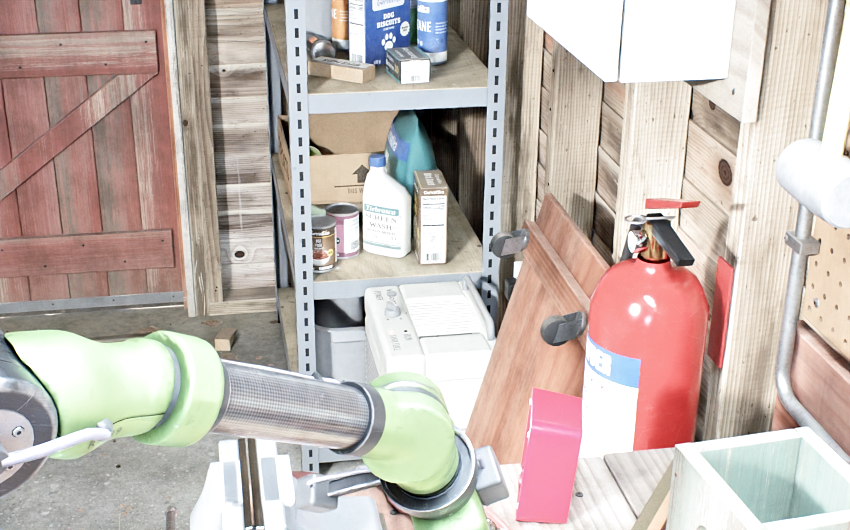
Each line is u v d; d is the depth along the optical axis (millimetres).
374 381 809
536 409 1209
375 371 2535
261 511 1041
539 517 1227
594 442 1559
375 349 2528
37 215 3556
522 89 2650
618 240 1937
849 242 1177
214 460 2964
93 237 3588
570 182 2312
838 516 929
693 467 991
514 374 2176
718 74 1435
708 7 1399
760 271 1507
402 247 2771
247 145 3586
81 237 3582
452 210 3058
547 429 1187
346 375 2863
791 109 1425
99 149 3507
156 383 623
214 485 1076
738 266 1500
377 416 751
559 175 2302
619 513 1252
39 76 3374
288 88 2479
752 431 1603
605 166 2272
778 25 1379
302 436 717
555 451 1194
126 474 2907
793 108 1424
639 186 1886
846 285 1188
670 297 1458
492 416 2243
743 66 1396
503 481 888
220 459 1115
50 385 577
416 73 2561
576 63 2217
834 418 1234
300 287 2658
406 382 798
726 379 1563
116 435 621
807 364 1284
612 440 1535
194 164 3485
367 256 2792
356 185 3090
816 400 1270
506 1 2476
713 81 1481
